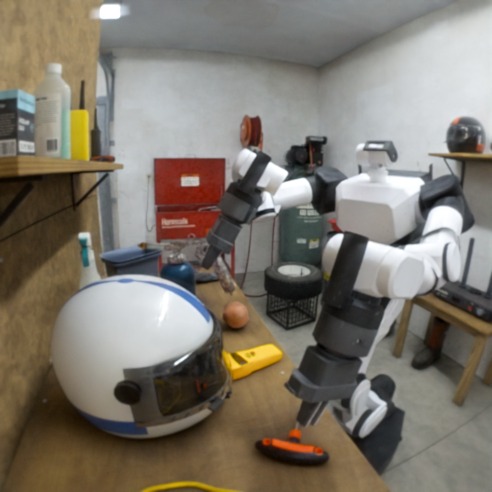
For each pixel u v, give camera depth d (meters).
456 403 1.417
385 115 2.478
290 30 2.465
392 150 0.752
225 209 0.646
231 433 0.439
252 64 3.220
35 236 0.564
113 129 2.920
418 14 1.840
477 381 1.584
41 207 0.603
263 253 3.809
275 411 0.492
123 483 0.322
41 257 0.592
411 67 2.084
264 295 3.110
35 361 0.490
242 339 0.736
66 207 0.800
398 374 1.779
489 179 1.580
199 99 3.137
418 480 0.989
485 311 1.355
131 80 2.855
